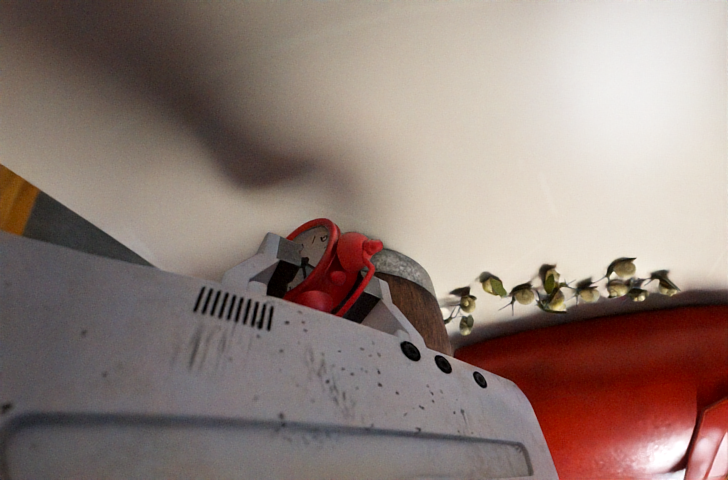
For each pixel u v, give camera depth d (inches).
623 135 3.56
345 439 2.39
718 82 2.08
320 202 3.61
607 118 3.17
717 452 12.38
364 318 4.07
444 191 4.51
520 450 5.20
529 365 11.57
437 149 3.41
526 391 11.66
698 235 6.69
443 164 3.80
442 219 5.34
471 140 3.39
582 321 11.86
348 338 2.66
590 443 12.64
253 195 2.57
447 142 3.31
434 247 6.25
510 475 4.59
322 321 2.39
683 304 11.19
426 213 5.02
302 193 3.18
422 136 3.03
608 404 11.47
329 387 2.29
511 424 5.10
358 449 2.48
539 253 7.34
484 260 7.27
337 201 3.79
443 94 2.30
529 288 8.92
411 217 5.00
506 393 5.44
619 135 3.57
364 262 3.22
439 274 7.47
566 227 6.35
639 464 13.63
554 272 8.00
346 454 2.35
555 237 6.71
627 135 3.56
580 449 12.90
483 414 4.46
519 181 4.64
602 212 5.85
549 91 2.56
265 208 3.01
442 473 3.35
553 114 3.06
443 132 3.07
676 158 4.06
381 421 2.73
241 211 2.72
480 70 2.00
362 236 3.10
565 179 4.72
